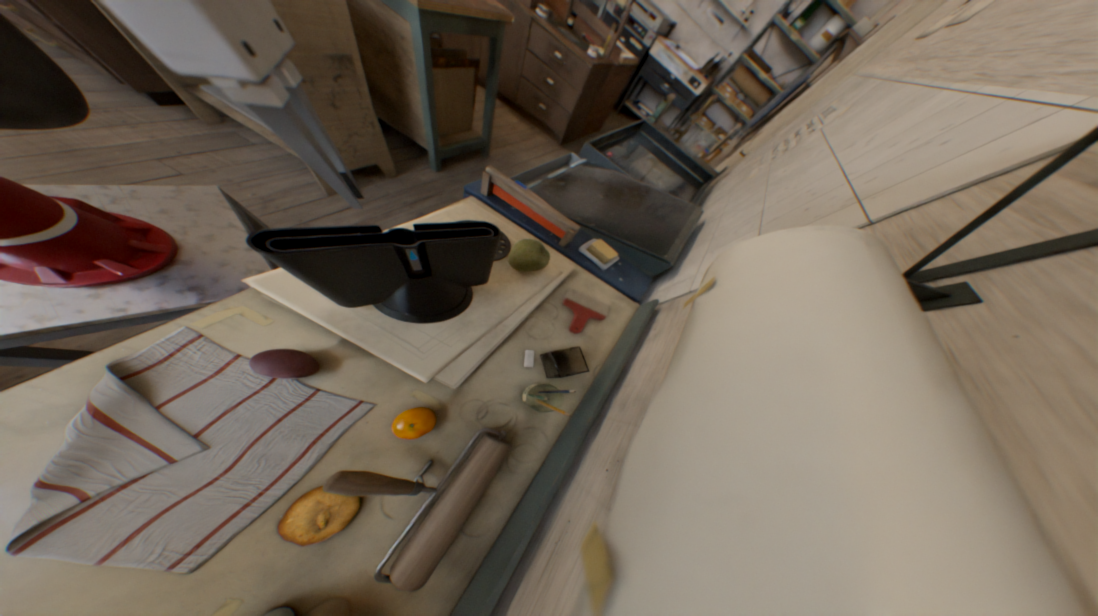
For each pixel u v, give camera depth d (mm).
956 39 595
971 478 72
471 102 1642
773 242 195
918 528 64
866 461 77
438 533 303
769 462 85
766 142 1376
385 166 1468
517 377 484
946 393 92
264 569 274
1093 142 143
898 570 60
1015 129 280
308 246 254
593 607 84
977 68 440
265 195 1221
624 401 462
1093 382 135
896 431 81
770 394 103
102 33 961
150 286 383
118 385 274
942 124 380
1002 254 204
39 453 248
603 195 883
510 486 404
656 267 774
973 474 73
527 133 2424
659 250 753
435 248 304
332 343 384
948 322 200
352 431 351
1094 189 196
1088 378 137
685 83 3038
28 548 225
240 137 1283
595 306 630
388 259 289
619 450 371
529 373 498
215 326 338
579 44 1917
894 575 60
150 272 387
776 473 82
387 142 1665
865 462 77
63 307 340
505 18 1237
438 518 313
